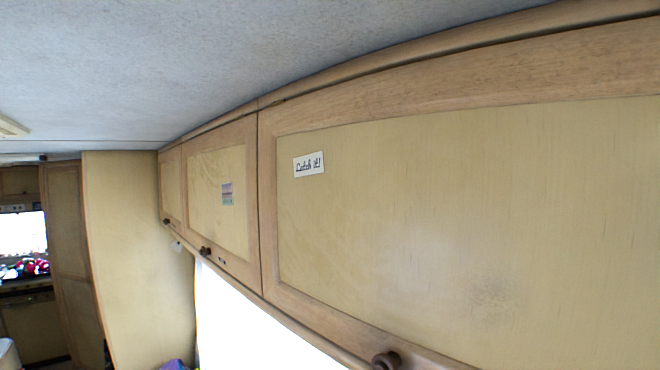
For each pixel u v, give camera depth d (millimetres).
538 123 189
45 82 287
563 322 178
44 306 1816
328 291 395
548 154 186
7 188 1749
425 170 273
